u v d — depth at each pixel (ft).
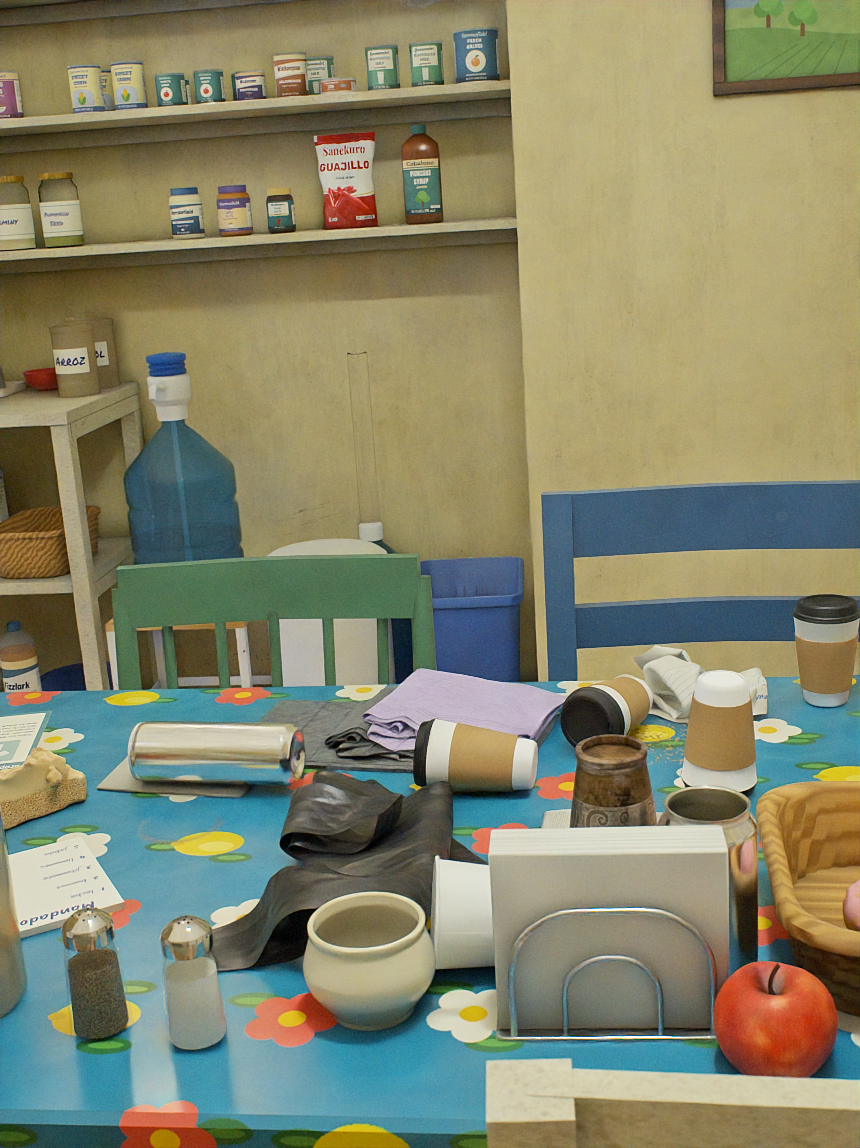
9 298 12.005
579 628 5.341
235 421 12.058
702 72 8.497
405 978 2.919
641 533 5.289
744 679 3.906
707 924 2.821
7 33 11.402
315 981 2.947
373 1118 2.694
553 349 9.060
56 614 12.759
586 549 5.309
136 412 12.012
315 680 10.475
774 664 9.454
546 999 2.901
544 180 8.780
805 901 3.351
